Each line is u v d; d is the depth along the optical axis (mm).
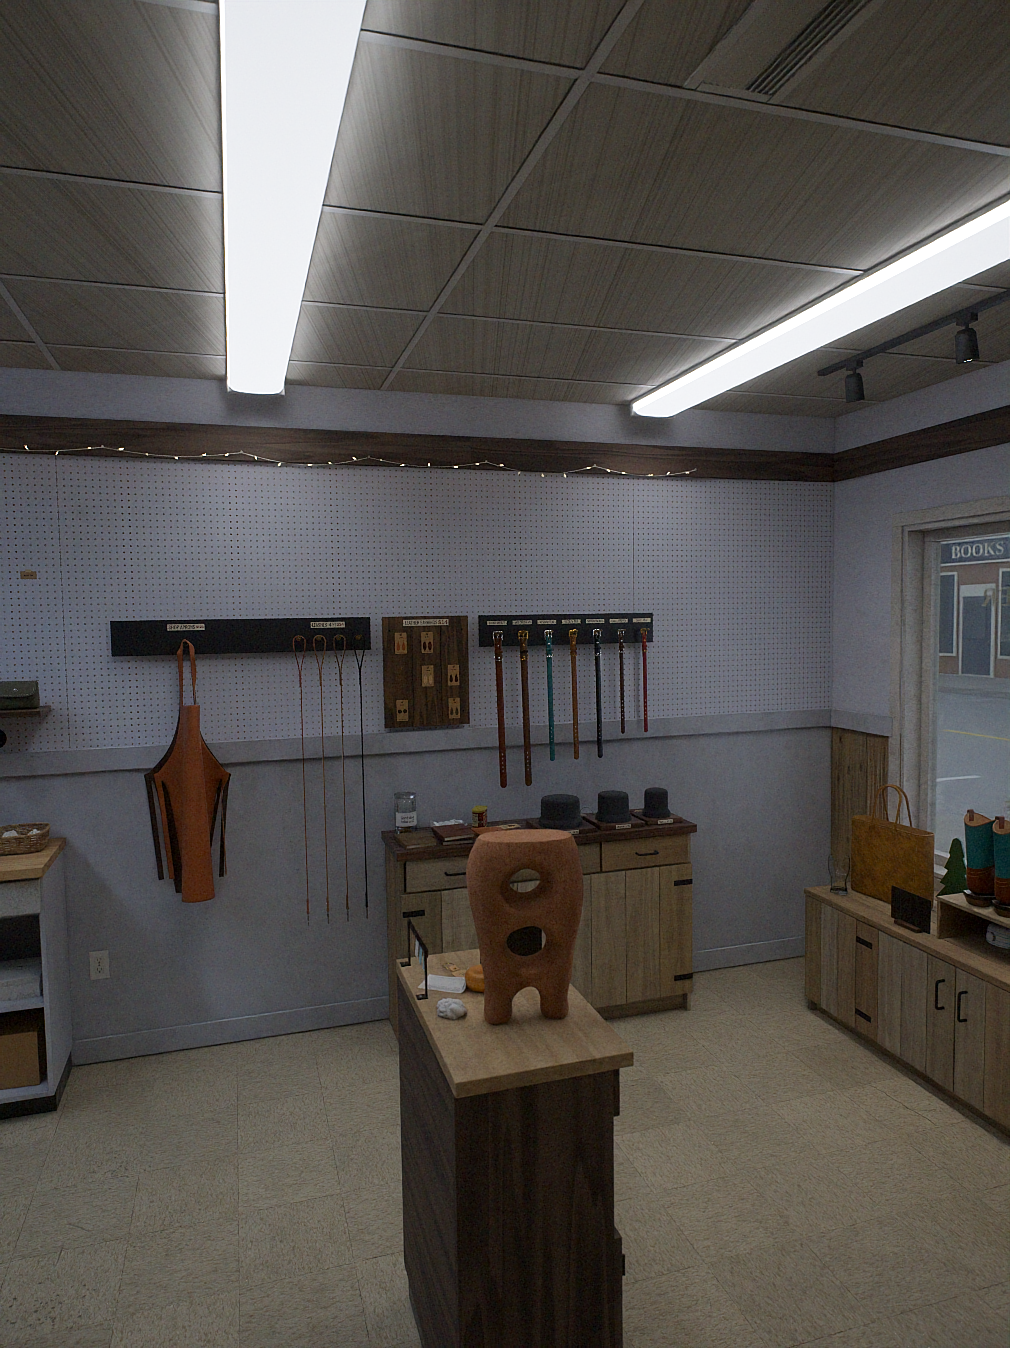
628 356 3263
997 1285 2281
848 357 3318
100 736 3445
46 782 3398
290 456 3574
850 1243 2441
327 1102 3194
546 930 1858
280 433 3557
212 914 3612
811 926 3813
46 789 3399
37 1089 3112
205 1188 2721
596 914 3700
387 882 3752
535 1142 1704
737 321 2890
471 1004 1963
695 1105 3137
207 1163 2846
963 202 2069
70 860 3440
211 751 3554
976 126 1743
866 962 3482
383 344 3073
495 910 1813
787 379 3620
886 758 4091
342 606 3694
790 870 4439
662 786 4194
